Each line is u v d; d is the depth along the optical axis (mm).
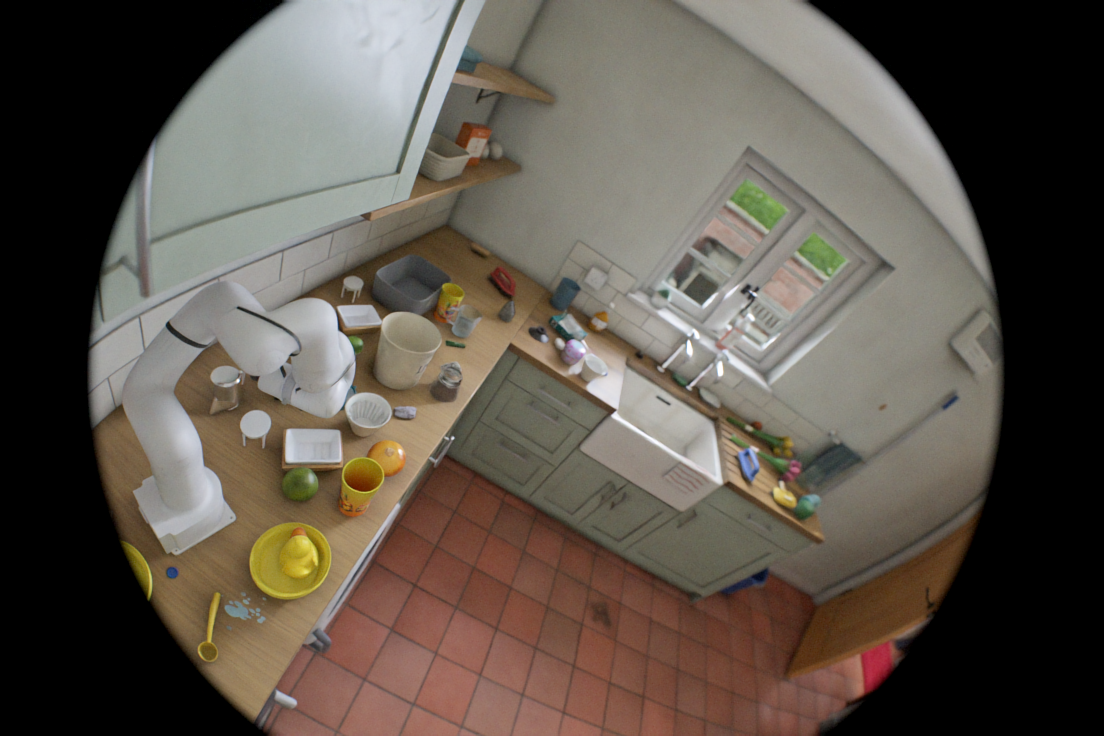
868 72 753
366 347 1163
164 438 483
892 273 1559
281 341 535
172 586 558
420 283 1509
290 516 753
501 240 1954
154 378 518
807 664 2066
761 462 1887
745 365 2042
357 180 607
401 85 552
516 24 1316
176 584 565
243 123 353
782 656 2239
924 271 1508
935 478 2008
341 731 1118
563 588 1915
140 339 674
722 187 1674
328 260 1195
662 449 1634
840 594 2590
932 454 1938
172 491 541
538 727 1420
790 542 1770
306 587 675
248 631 585
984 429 1762
